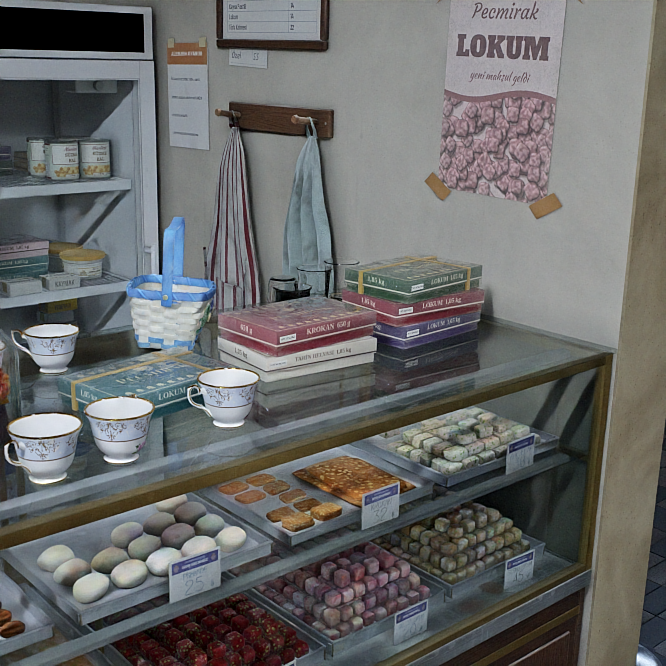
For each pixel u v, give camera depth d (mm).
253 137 2740
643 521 2173
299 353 1729
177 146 3031
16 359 1840
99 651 1710
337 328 1778
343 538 1653
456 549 2023
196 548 1519
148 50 2974
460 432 1935
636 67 1837
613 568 2130
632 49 1837
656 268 1981
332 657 1760
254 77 2694
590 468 2026
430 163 2261
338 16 2410
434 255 2297
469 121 2152
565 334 2054
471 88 2134
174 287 1981
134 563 1465
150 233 3110
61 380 1561
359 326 1816
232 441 1471
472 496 1836
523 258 2104
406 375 2431
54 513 1227
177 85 2972
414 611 1810
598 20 1880
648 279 1970
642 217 1907
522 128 2050
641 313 1981
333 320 1768
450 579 1984
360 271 1958
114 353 1974
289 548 1989
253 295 2769
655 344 2043
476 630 1856
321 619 1826
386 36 2301
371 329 1845
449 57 2166
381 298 1938
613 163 1905
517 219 2100
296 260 2593
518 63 2031
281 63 2599
